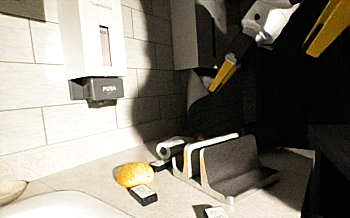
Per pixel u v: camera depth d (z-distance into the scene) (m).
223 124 1.235
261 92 1.559
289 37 1.793
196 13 0.755
